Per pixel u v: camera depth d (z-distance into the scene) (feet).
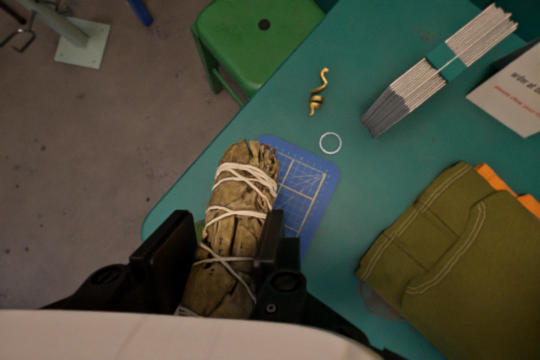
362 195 1.344
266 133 1.386
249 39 2.370
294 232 1.332
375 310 1.296
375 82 1.389
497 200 1.267
